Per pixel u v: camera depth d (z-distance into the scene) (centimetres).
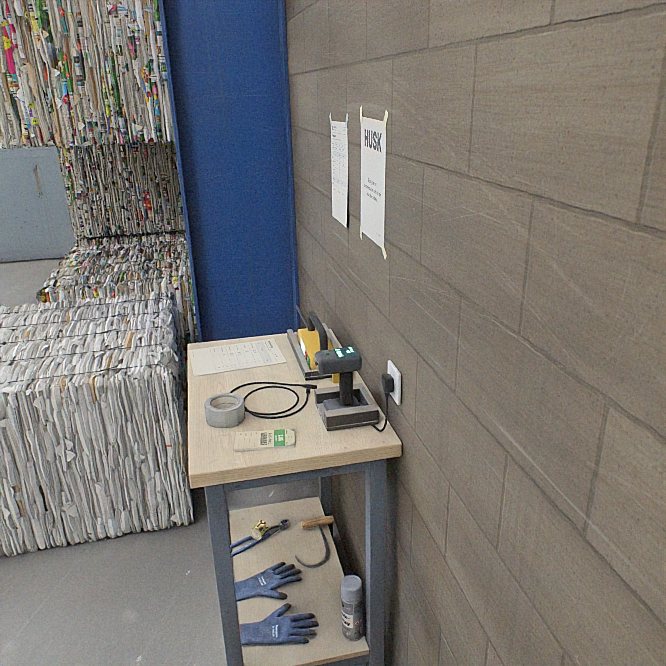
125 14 291.0
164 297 314.4
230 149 266.6
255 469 140.9
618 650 71.4
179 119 257.6
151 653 199.6
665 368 59.0
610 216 64.5
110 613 215.5
